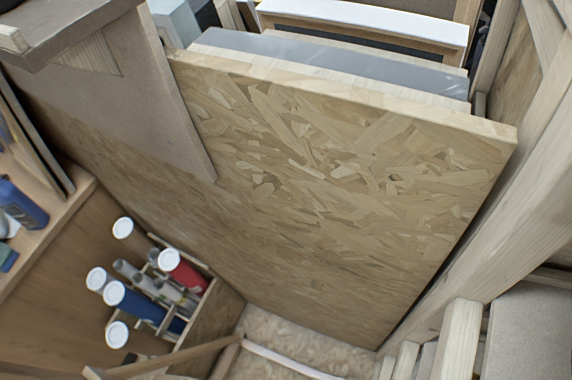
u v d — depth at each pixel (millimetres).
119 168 572
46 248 608
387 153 249
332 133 253
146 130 348
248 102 260
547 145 171
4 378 249
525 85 359
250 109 266
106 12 179
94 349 774
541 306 275
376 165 264
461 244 335
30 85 449
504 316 270
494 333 258
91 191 746
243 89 251
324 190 319
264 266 642
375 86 264
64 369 645
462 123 211
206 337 972
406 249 357
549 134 172
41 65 141
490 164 222
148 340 703
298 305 864
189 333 860
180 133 317
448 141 220
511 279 241
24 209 546
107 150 524
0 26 123
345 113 233
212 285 980
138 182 578
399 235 337
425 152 235
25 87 475
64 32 151
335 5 385
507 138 203
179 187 483
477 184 241
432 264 366
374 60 293
